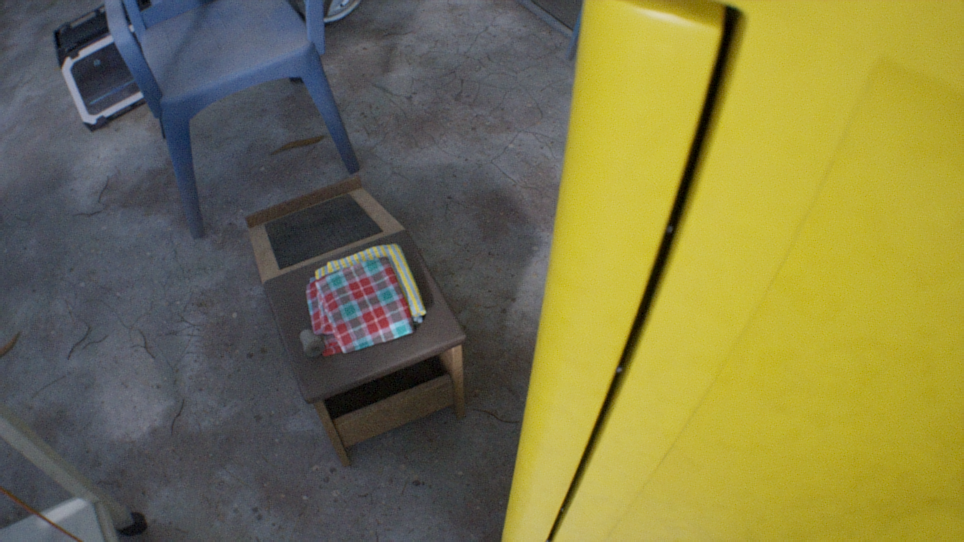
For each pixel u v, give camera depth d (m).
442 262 1.647
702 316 0.308
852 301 0.280
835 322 0.295
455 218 1.740
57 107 2.177
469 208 1.763
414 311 1.125
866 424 0.343
